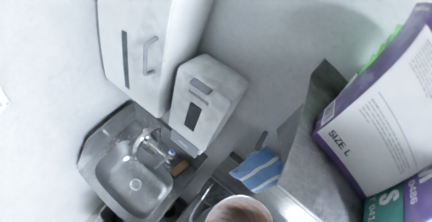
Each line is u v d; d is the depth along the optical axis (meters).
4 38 0.101
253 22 0.252
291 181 0.128
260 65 0.311
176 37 0.263
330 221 0.121
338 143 0.141
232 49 0.320
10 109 0.222
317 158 0.150
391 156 0.098
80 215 0.932
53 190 0.564
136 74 0.359
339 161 0.150
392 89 0.072
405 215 0.074
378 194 0.130
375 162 0.116
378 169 0.116
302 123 0.167
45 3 0.145
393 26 0.089
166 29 0.229
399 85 0.065
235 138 0.513
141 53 0.299
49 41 0.234
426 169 0.063
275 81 0.317
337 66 0.215
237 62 0.337
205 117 0.362
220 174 0.656
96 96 0.542
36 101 0.303
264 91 0.349
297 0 0.177
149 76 0.339
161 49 0.266
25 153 0.338
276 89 0.328
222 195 0.700
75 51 0.334
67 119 0.468
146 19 0.229
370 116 0.102
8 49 0.130
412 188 0.078
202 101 0.334
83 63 0.391
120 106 0.723
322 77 0.245
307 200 0.124
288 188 0.124
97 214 1.200
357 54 0.174
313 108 0.192
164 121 0.688
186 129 0.437
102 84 0.531
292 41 0.238
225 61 0.351
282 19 0.218
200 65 0.321
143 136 0.525
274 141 0.430
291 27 0.220
